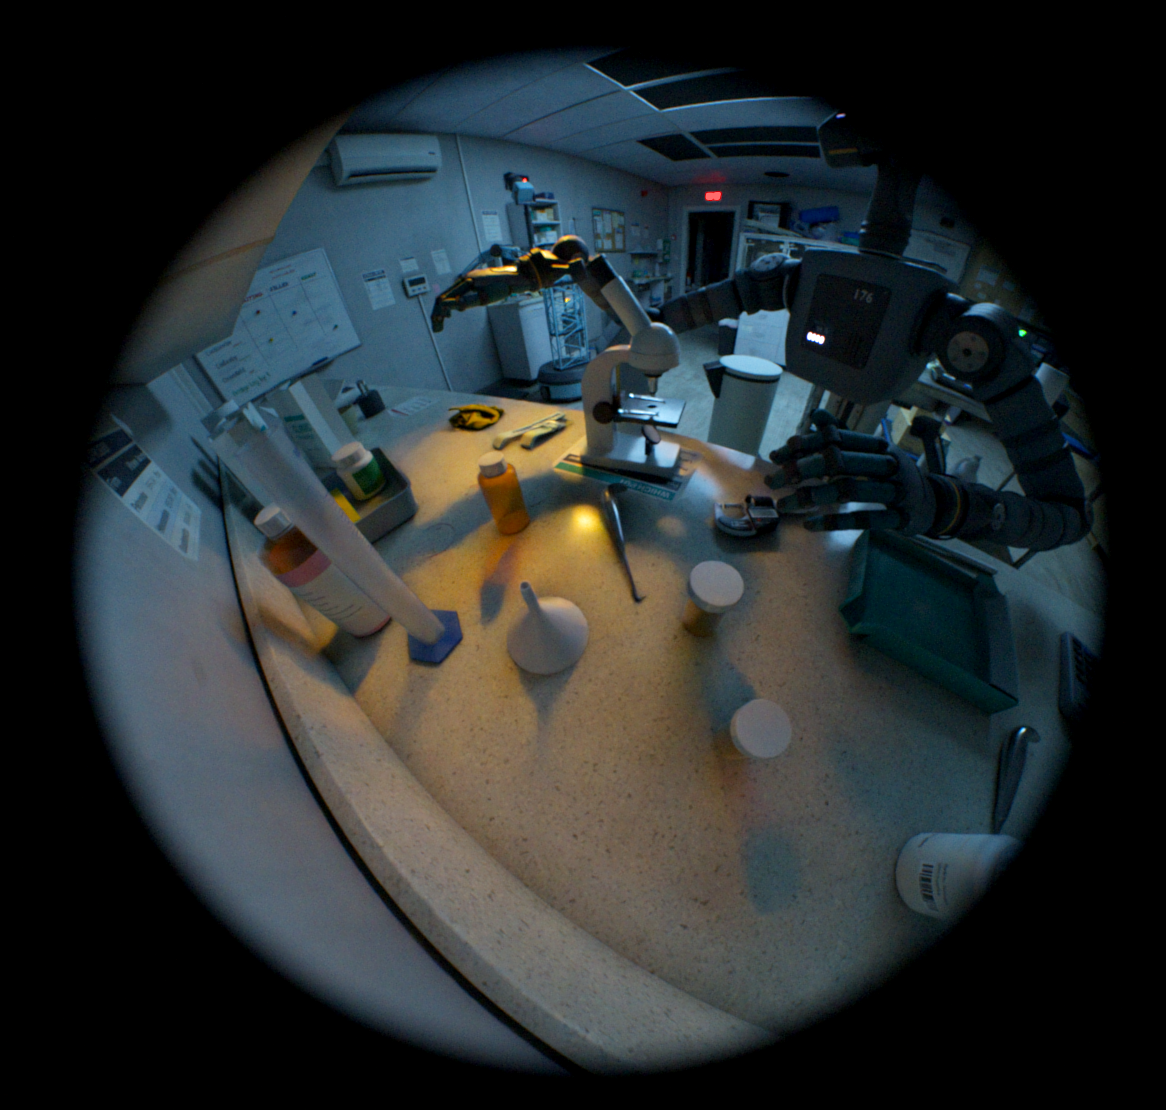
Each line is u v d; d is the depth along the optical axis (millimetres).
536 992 74
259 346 1324
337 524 166
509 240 2375
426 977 70
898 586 263
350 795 128
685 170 2776
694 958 123
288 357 1512
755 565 323
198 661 124
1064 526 174
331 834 113
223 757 94
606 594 317
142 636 91
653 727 231
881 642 235
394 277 1814
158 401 337
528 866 171
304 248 1224
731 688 244
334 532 165
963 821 134
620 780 208
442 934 87
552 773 214
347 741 177
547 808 198
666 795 198
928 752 177
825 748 200
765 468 435
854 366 358
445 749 228
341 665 282
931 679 213
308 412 475
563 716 243
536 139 1760
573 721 240
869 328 310
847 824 161
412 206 1572
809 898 135
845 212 2631
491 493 329
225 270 120
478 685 264
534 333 2772
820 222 2818
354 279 1597
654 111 1341
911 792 162
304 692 182
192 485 302
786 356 463
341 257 1439
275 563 196
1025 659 196
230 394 1305
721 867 160
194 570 183
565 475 454
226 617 191
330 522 161
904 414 1725
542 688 260
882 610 249
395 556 379
